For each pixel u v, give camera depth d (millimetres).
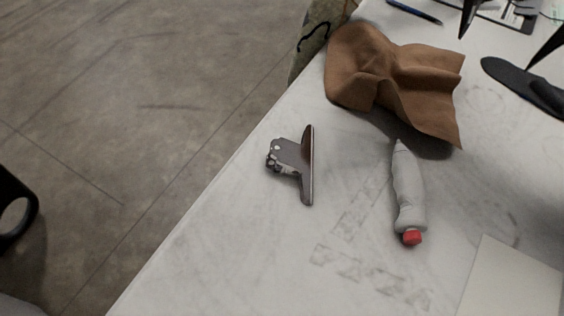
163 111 1536
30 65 1777
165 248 396
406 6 672
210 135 1450
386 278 372
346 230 406
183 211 1247
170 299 362
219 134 1452
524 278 363
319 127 498
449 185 439
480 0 358
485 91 541
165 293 366
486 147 474
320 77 559
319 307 356
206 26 1916
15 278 1096
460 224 406
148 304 358
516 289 357
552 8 697
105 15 2039
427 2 701
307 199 419
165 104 1562
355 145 478
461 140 481
